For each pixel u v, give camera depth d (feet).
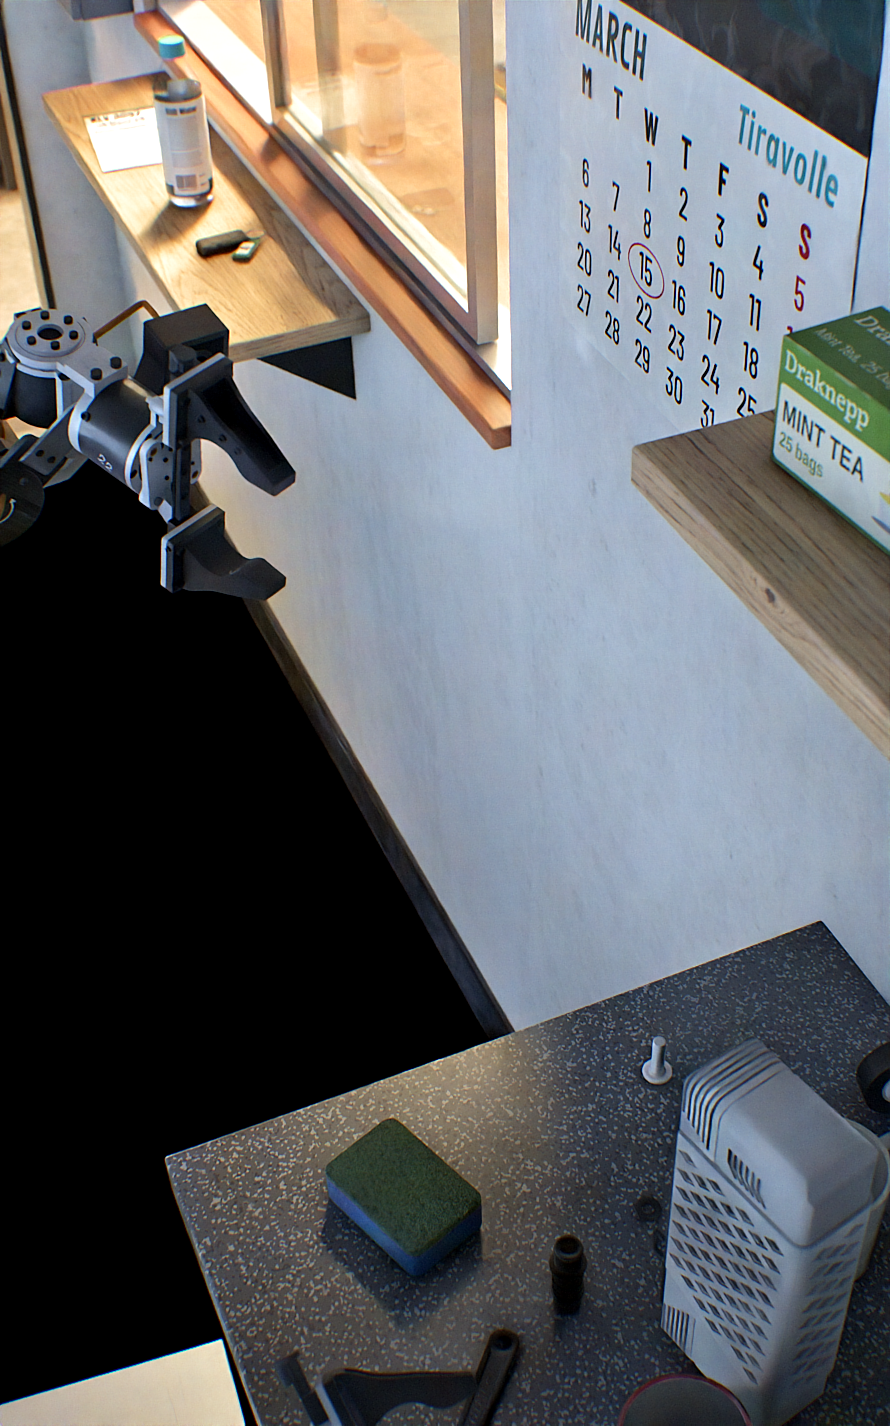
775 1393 3.254
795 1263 2.960
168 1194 7.340
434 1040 7.931
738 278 3.945
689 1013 4.254
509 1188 3.888
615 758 5.547
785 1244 2.951
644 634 5.050
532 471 5.524
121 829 9.052
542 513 5.546
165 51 7.013
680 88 3.941
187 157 7.254
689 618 4.729
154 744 9.556
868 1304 3.632
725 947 5.132
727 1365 3.378
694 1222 3.219
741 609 4.420
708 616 4.613
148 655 10.158
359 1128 4.026
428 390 6.266
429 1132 4.011
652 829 5.418
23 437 3.464
